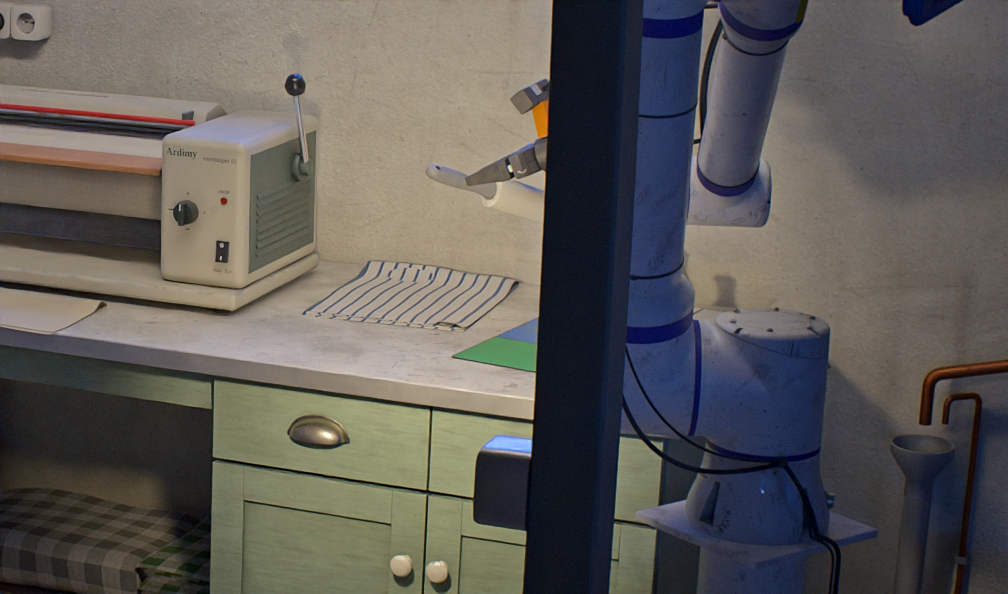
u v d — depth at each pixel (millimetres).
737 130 3062
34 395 4612
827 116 3796
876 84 3747
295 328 3769
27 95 4213
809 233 3847
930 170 3731
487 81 4062
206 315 3849
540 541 1862
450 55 4084
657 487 3354
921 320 3783
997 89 3655
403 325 3785
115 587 4180
